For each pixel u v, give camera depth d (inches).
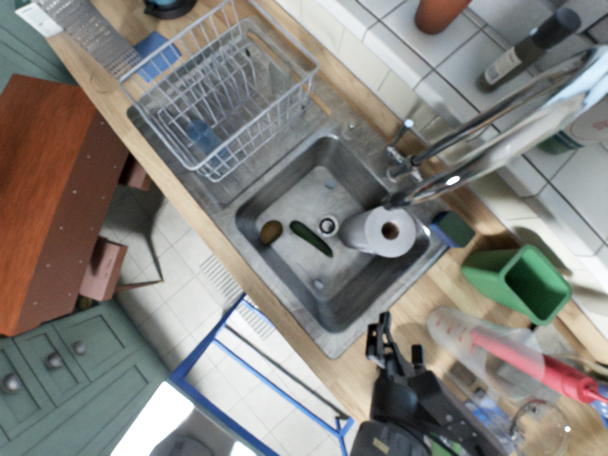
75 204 26.29
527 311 12.47
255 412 48.12
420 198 6.88
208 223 17.53
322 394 48.58
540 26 8.34
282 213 24.36
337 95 18.72
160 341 50.06
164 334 50.26
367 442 7.30
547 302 13.11
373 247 14.89
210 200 17.66
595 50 4.27
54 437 25.30
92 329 39.51
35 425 24.51
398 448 6.87
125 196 54.40
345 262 23.68
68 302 28.49
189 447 17.36
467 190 15.45
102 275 35.13
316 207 24.44
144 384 40.18
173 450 17.27
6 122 25.50
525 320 16.50
